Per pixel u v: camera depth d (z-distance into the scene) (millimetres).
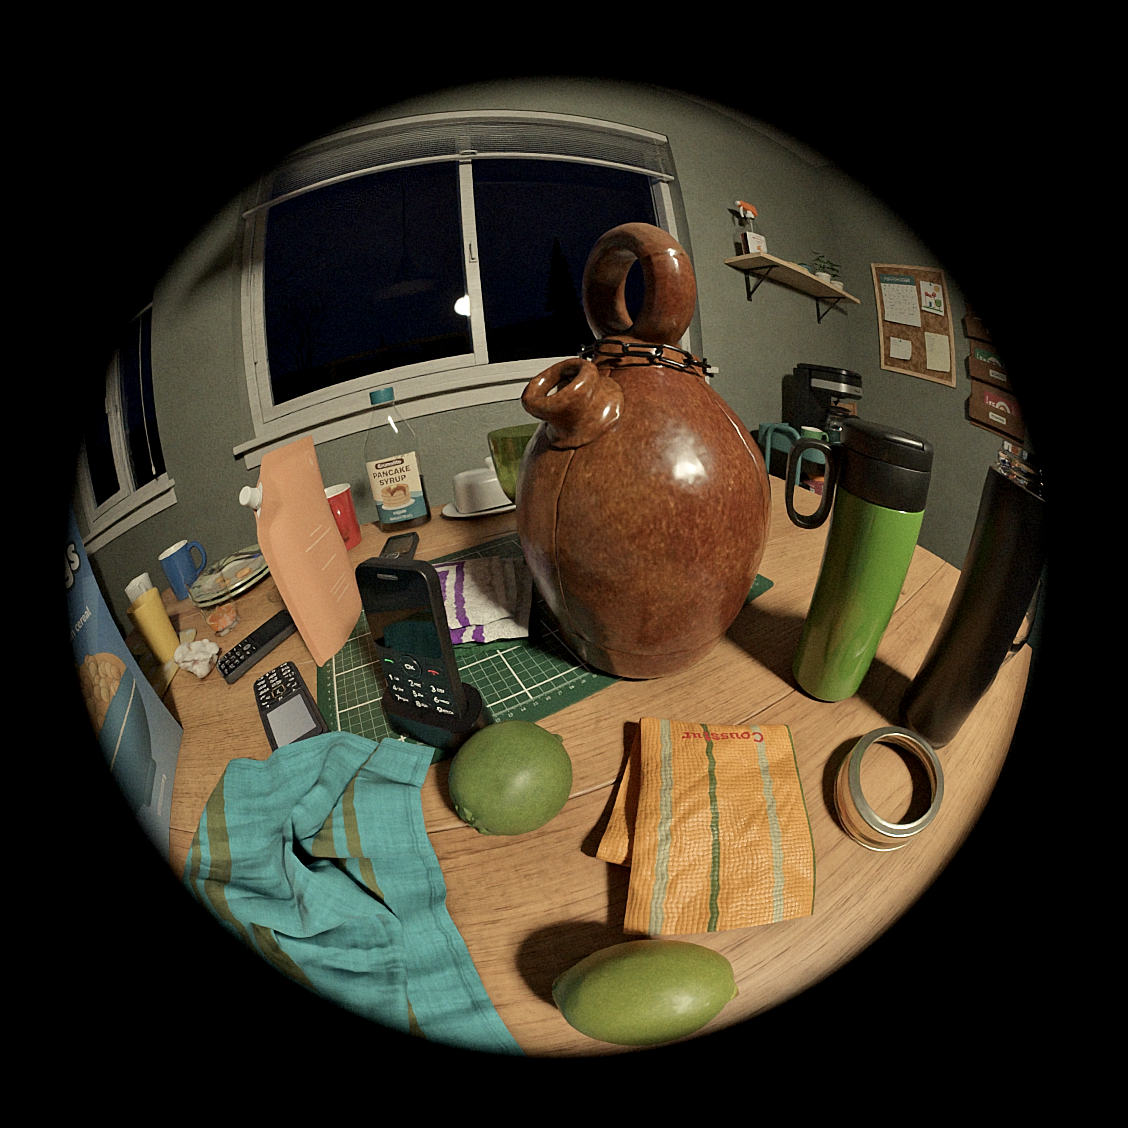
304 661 317
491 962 102
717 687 258
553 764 168
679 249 149
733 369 1182
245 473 822
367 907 109
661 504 180
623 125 593
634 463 181
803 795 152
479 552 490
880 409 1277
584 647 264
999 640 96
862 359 1261
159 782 133
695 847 135
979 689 111
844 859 114
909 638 248
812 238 964
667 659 243
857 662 194
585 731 241
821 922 86
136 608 273
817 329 1202
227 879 95
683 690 262
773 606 333
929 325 763
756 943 91
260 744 219
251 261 563
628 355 188
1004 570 90
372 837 149
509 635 304
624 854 146
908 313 845
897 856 96
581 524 198
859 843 117
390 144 480
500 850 166
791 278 960
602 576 204
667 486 178
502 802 149
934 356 822
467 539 537
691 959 69
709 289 1010
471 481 575
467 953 106
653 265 155
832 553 194
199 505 785
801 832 129
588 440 192
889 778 146
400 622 208
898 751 160
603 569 202
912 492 135
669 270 153
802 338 1203
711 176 760
